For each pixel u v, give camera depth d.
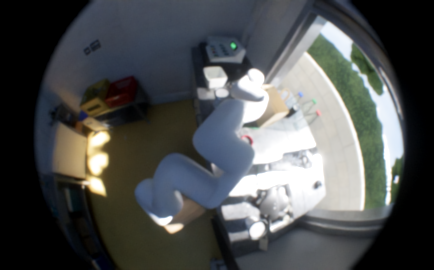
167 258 0.863
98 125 1.118
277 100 0.633
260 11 0.536
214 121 0.222
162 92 1.505
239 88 0.365
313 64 1.225
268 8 0.462
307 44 0.414
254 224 0.402
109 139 1.295
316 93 1.385
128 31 0.499
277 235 0.477
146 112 1.424
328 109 1.229
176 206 0.228
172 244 0.993
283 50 0.494
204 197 0.220
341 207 0.877
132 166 1.272
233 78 0.837
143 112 1.415
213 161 0.219
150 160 1.365
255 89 0.359
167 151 1.458
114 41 0.498
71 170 0.591
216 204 0.223
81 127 1.024
